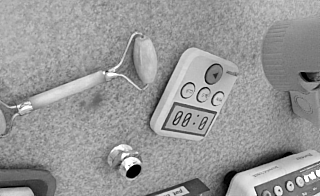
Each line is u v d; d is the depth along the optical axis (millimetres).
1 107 275
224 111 419
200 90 357
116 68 304
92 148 340
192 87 347
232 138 449
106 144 347
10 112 281
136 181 391
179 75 339
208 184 465
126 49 301
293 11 410
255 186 430
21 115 272
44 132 305
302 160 489
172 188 423
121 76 323
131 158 342
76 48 289
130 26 306
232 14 362
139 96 343
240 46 387
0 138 285
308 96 441
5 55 260
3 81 267
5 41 256
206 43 360
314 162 495
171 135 363
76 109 313
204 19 345
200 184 435
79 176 346
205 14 344
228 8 356
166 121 350
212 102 374
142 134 366
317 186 477
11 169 288
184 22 334
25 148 302
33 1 254
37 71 279
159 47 332
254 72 418
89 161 345
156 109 351
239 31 377
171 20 326
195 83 350
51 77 288
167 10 319
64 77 294
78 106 313
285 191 447
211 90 366
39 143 307
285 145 528
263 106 456
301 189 461
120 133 350
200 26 347
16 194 295
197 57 337
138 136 364
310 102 446
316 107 438
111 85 322
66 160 330
